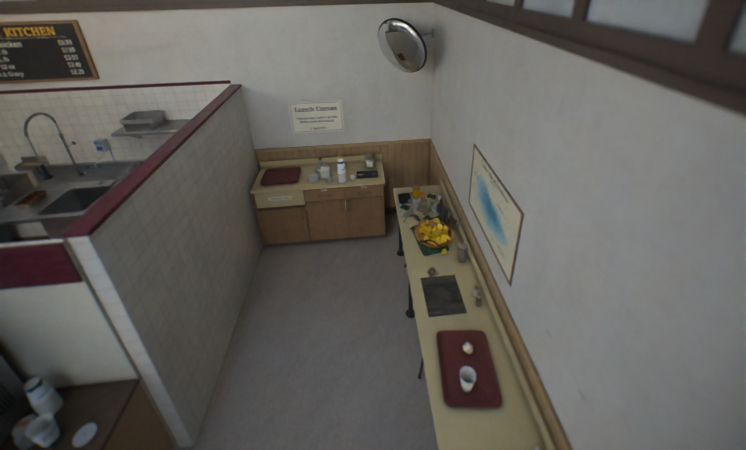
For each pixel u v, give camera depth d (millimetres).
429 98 4034
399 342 3041
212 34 3493
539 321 1709
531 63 1639
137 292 1914
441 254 2808
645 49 957
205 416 2556
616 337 1167
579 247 1345
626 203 1087
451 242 2931
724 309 801
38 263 1594
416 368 2838
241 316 3302
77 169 3823
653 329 1010
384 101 3991
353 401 2628
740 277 762
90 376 1969
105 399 1920
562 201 1445
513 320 2020
